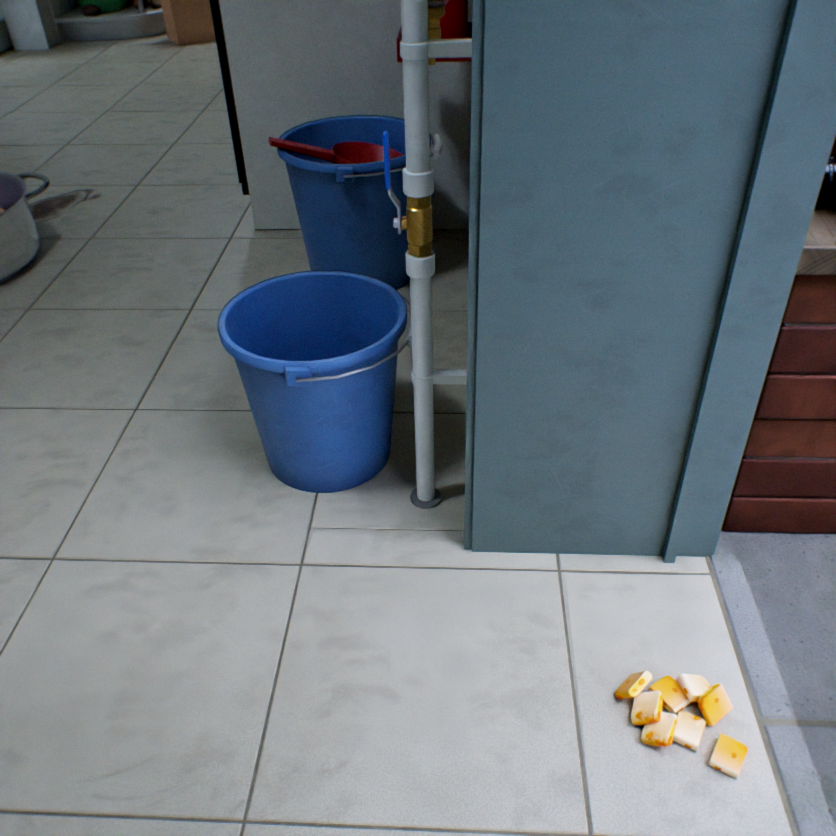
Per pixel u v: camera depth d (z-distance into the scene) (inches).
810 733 32.49
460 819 30.11
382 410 43.09
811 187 28.75
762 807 30.16
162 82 115.70
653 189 28.95
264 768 31.93
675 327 32.35
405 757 32.14
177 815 30.52
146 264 68.43
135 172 86.40
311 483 44.32
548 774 31.42
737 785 30.86
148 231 73.91
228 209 77.55
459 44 29.73
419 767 31.79
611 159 28.37
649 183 28.82
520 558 40.50
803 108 26.98
